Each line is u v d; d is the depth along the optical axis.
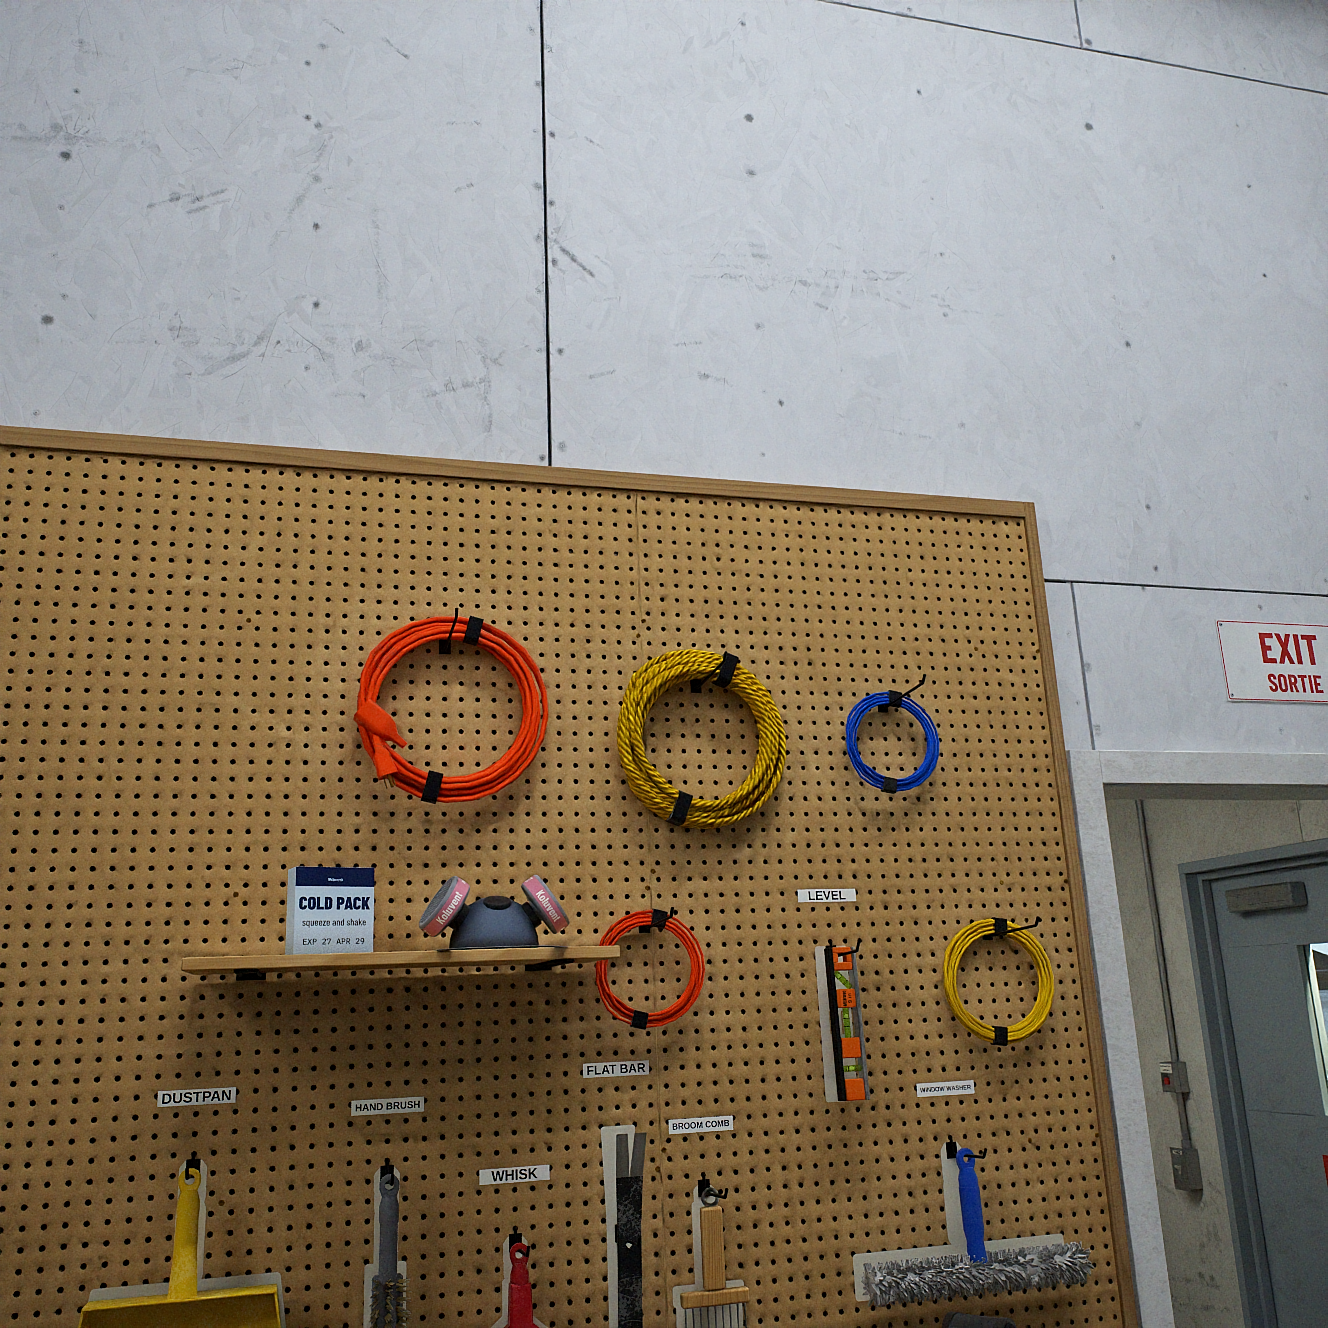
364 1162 1.751
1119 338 2.539
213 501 1.937
